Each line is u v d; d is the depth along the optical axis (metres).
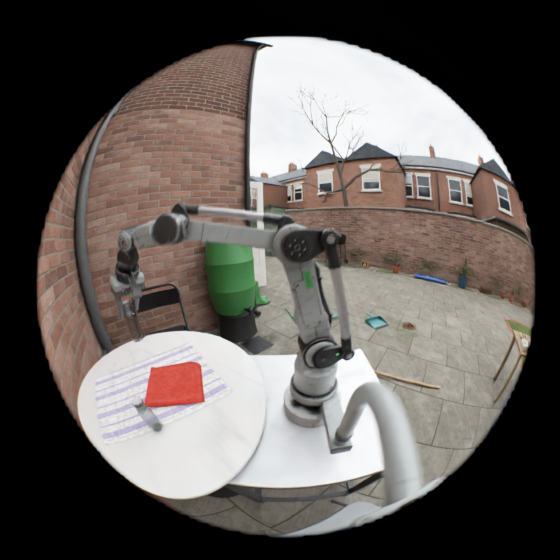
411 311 2.306
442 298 2.657
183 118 1.139
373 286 3.452
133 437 0.202
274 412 0.395
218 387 0.424
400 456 0.062
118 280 0.255
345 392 0.446
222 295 1.635
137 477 0.090
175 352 0.550
